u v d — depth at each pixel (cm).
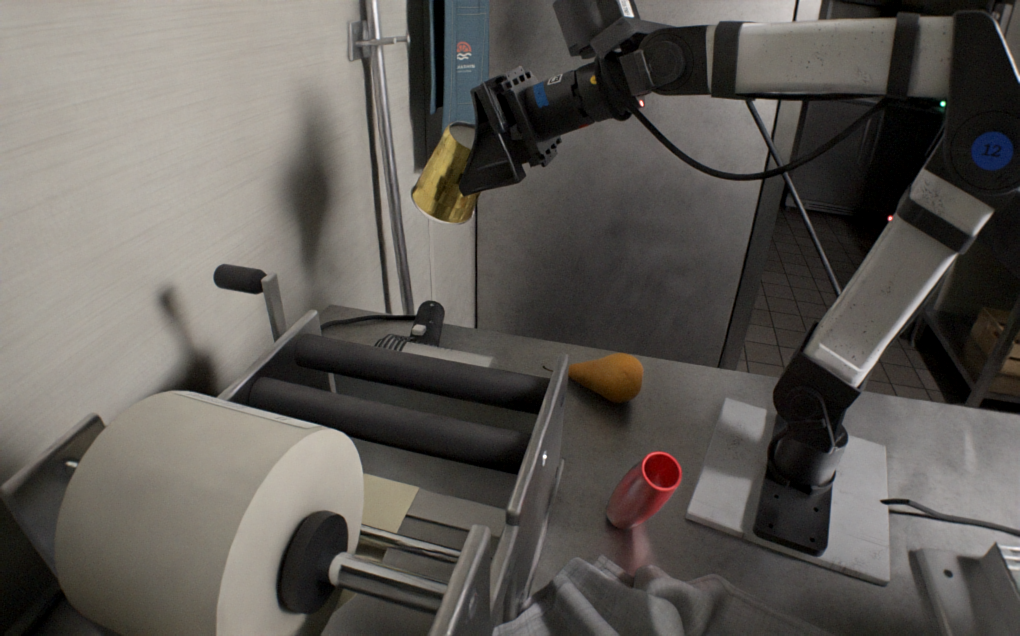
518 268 165.7
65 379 44.9
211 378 65.0
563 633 41.9
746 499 53.6
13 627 38.2
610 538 50.9
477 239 164.4
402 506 38.8
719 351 162.8
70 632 38.6
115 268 48.9
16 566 41.0
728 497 53.8
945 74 33.1
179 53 51.4
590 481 57.0
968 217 35.6
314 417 43.4
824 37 37.7
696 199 143.1
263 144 67.7
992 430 63.8
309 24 71.5
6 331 38.8
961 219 36.1
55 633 38.4
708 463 57.9
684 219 146.5
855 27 36.2
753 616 43.6
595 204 150.6
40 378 42.3
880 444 61.9
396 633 40.8
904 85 35.2
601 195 149.0
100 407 49.1
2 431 39.2
